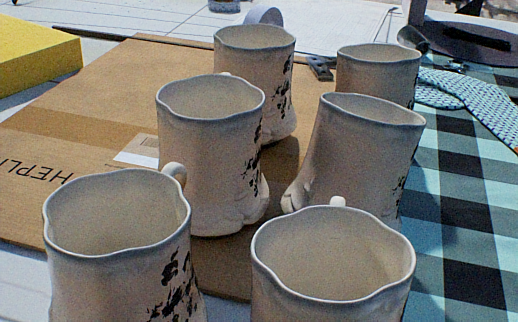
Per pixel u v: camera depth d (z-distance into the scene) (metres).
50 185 0.401
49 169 0.420
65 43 0.579
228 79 0.364
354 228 0.252
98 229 0.279
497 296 0.333
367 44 0.465
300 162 0.453
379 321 0.205
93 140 0.463
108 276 0.218
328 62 0.645
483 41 0.775
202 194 0.333
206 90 0.367
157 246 0.219
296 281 0.269
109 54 0.639
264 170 0.439
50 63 0.570
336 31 0.781
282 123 0.453
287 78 0.443
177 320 0.252
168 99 0.350
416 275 0.346
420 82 0.611
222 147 0.318
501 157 0.488
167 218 0.275
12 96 0.540
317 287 0.274
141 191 0.273
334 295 0.275
